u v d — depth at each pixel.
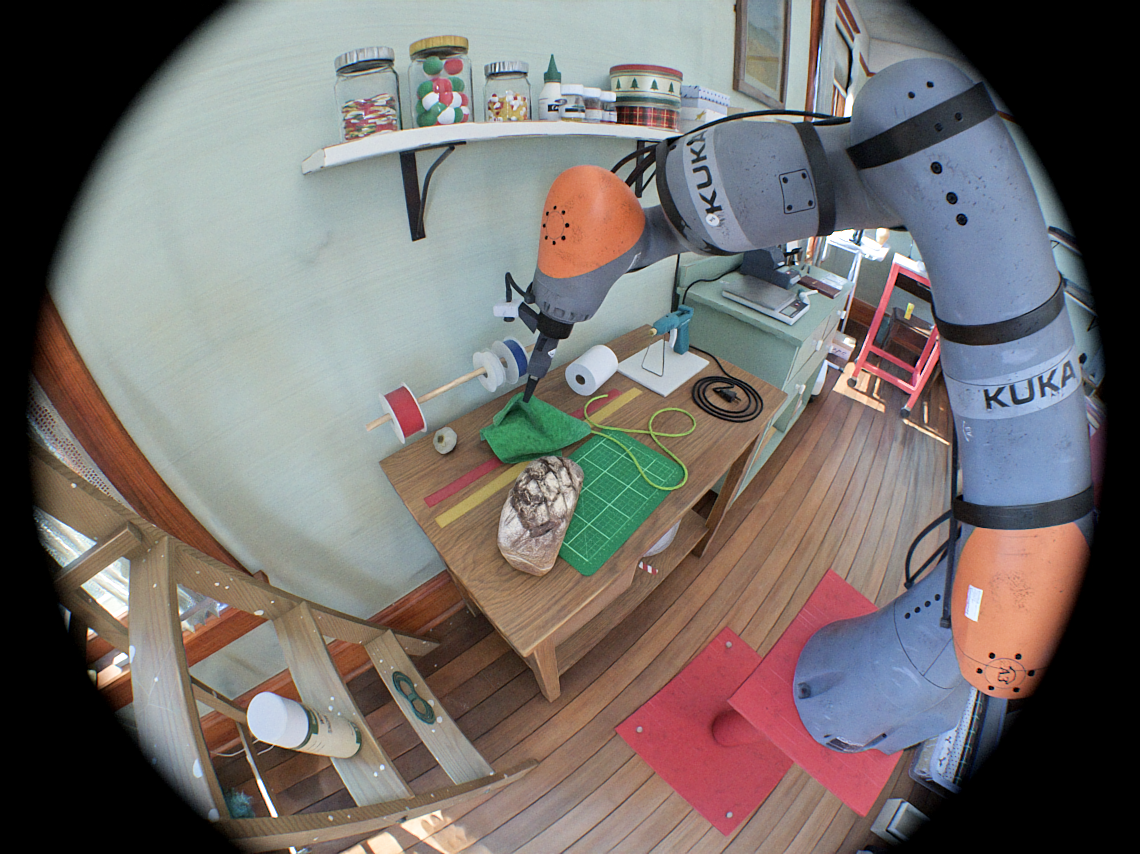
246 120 0.275
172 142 0.218
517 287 0.507
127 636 0.281
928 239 0.167
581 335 0.962
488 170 0.567
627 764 0.775
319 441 0.599
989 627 0.152
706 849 0.547
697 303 1.097
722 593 1.176
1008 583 0.145
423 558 0.955
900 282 2.359
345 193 0.434
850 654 0.369
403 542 0.873
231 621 0.555
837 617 0.515
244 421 0.478
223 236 0.338
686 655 1.022
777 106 0.994
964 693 0.247
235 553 0.541
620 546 0.550
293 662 0.470
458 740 0.620
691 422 0.757
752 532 1.355
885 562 1.173
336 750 0.332
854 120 0.177
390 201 0.488
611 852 0.571
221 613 0.508
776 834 0.539
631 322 1.084
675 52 0.640
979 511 0.186
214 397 0.424
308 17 0.237
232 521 0.517
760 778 0.680
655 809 0.667
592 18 0.480
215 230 0.325
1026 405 0.143
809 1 0.795
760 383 0.862
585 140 0.655
